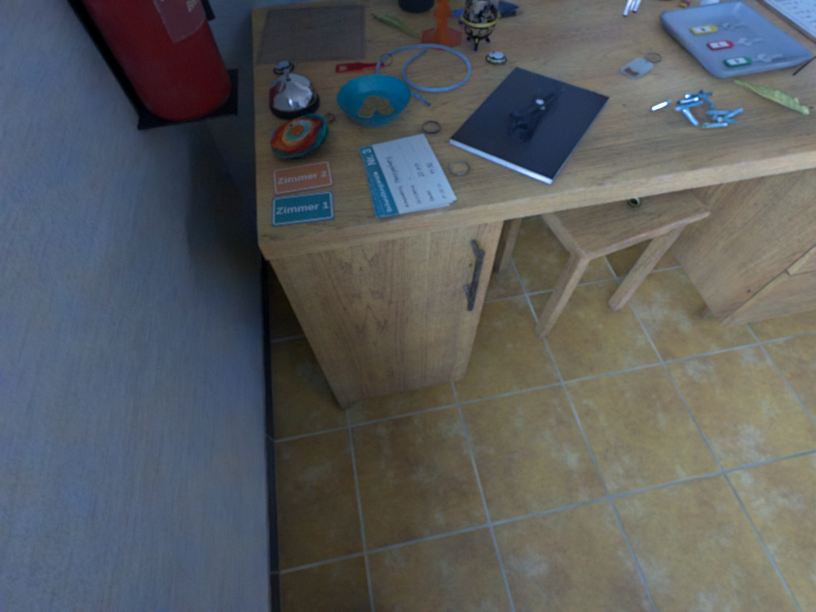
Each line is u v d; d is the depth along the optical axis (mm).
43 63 519
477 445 1177
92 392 499
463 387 1263
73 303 495
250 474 975
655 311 1379
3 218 418
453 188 622
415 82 759
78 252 520
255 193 1344
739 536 1050
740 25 819
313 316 787
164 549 586
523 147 650
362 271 701
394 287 759
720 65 758
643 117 694
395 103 722
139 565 527
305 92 690
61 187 511
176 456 663
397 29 852
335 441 1191
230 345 998
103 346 535
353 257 667
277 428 1214
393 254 680
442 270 743
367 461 1162
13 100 459
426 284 771
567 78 754
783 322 1348
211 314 915
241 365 1051
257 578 903
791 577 1005
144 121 728
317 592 1012
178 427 686
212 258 984
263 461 1086
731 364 1280
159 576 564
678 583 1004
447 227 626
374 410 1234
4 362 390
